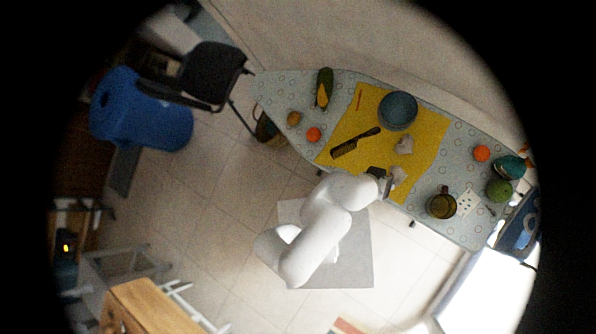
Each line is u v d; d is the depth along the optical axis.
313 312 1.716
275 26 0.760
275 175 1.758
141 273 1.815
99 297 1.525
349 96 0.743
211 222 1.969
